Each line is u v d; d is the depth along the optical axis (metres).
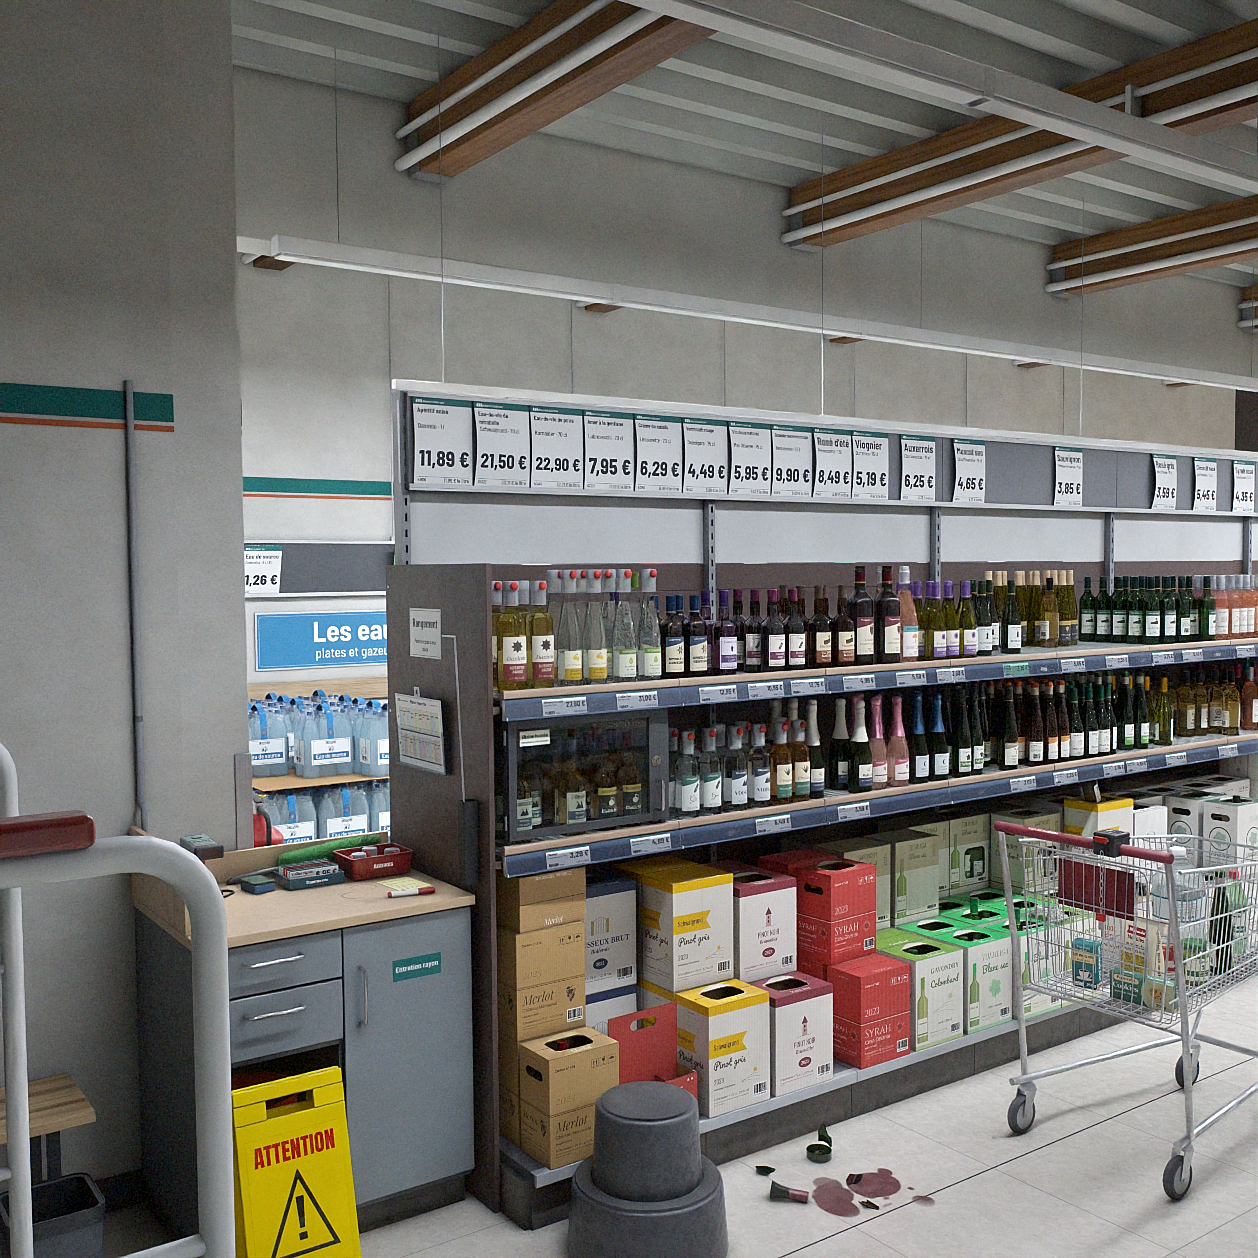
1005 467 5.710
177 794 3.789
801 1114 4.167
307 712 6.200
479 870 3.685
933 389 10.053
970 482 5.553
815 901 4.437
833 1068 4.300
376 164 5.274
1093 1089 4.525
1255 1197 3.743
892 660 4.572
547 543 4.415
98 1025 3.685
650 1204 3.313
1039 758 5.090
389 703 4.144
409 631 4.003
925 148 5.841
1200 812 5.732
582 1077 3.636
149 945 3.588
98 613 3.642
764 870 4.427
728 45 5.007
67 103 3.545
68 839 1.308
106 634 3.657
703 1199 3.346
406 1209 3.661
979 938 4.780
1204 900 4.323
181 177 3.729
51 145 3.526
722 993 4.136
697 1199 3.337
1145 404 11.682
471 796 3.709
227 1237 1.428
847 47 2.874
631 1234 3.280
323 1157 3.173
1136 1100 4.429
